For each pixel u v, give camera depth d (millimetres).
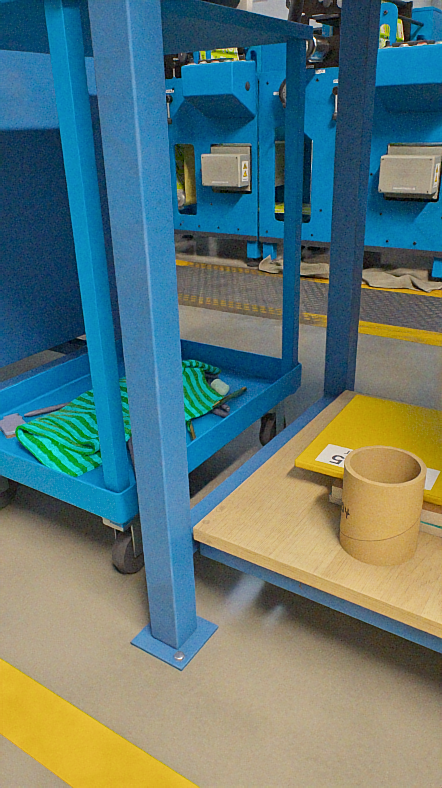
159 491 690
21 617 856
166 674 761
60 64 598
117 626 836
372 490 638
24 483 904
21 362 1771
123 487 807
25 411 1135
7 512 1088
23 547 997
